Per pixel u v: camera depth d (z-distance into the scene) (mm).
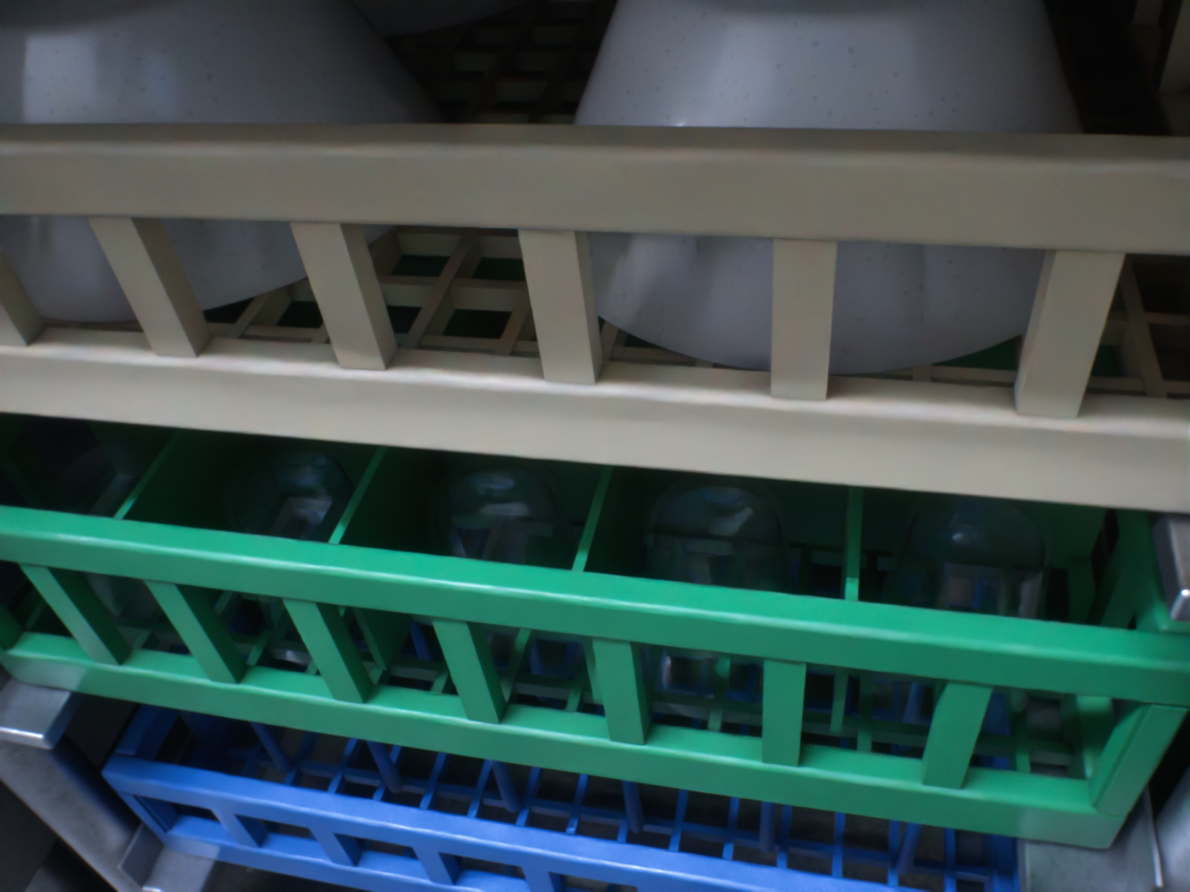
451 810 806
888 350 283
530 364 280
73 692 486
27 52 316
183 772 549
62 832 565
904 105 263
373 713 428
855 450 265
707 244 286
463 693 404
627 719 391
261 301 341
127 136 249
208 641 420
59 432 632
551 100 432
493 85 449
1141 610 328
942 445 257
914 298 279
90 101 318
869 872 739
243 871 785
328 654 405
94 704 682
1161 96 356
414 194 238
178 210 257
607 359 301
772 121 268
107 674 459
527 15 502
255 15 330
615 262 307
